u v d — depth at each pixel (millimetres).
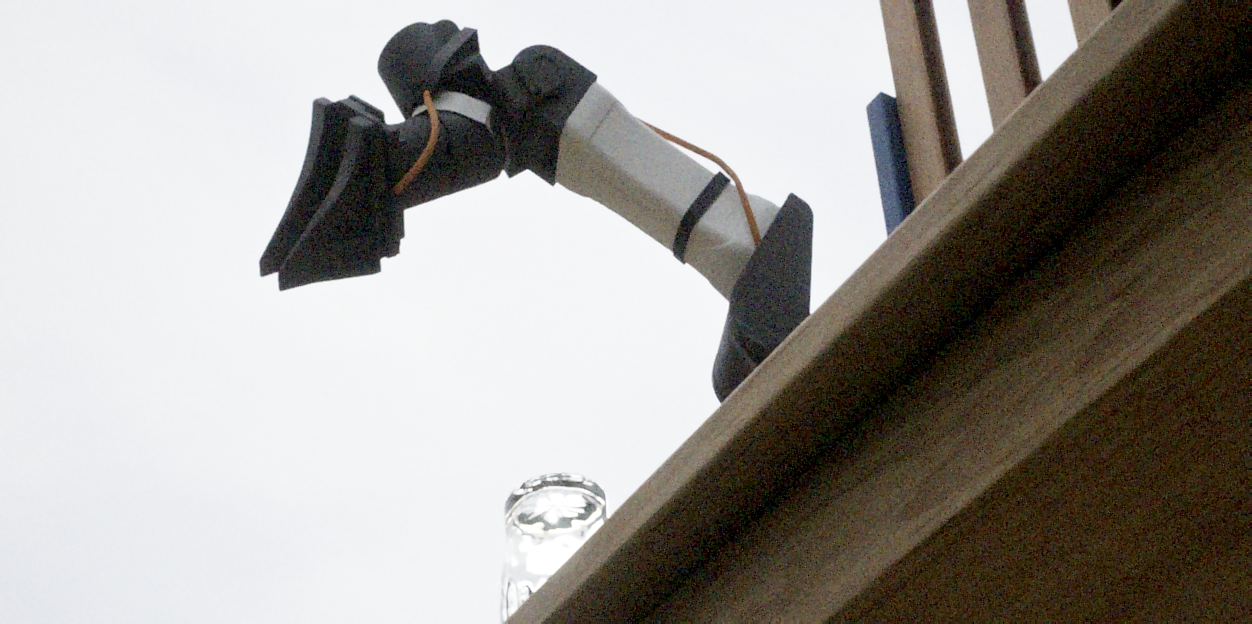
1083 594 974
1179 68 672
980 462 753
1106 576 962
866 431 819
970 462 758
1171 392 835
